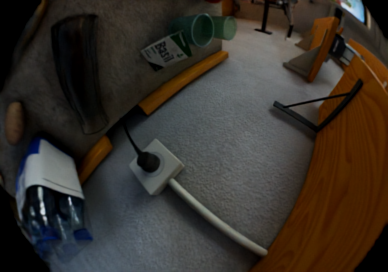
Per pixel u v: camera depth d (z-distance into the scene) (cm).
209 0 19.6
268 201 18.0
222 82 37.1
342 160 9.8
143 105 28.7
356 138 8.0
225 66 42.8
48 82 8.7
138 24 16.7
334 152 12.6
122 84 22.6
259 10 107.8
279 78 37.2
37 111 8.3
